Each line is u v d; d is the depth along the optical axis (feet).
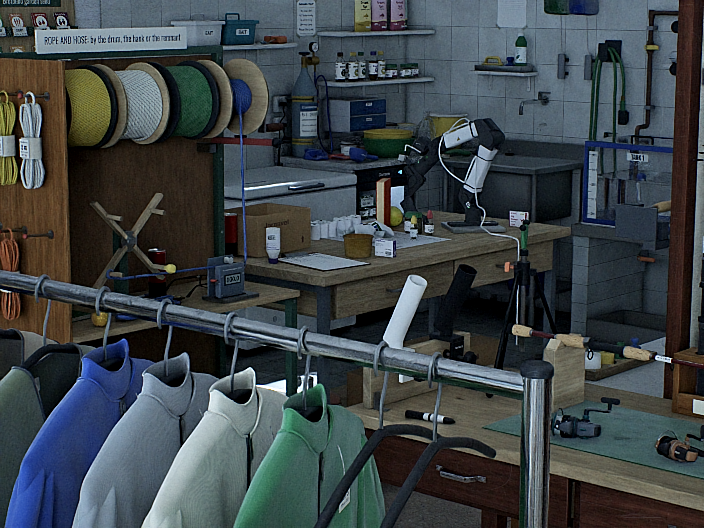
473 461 10.972
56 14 24.095
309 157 27.646
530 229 20.562
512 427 11.222
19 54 14.958
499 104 29.365
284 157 28.036
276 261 17.925
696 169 11.884
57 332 14.483
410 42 30.599
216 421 5.457
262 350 25.814
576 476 10.354
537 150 28.867
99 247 16.095
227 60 27.054
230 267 16.073
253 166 27.847
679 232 11.887
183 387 5.937
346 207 26.641
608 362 13.663
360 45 29.649
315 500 5.402
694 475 10.126
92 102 14.626
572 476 10.376
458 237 19.879
